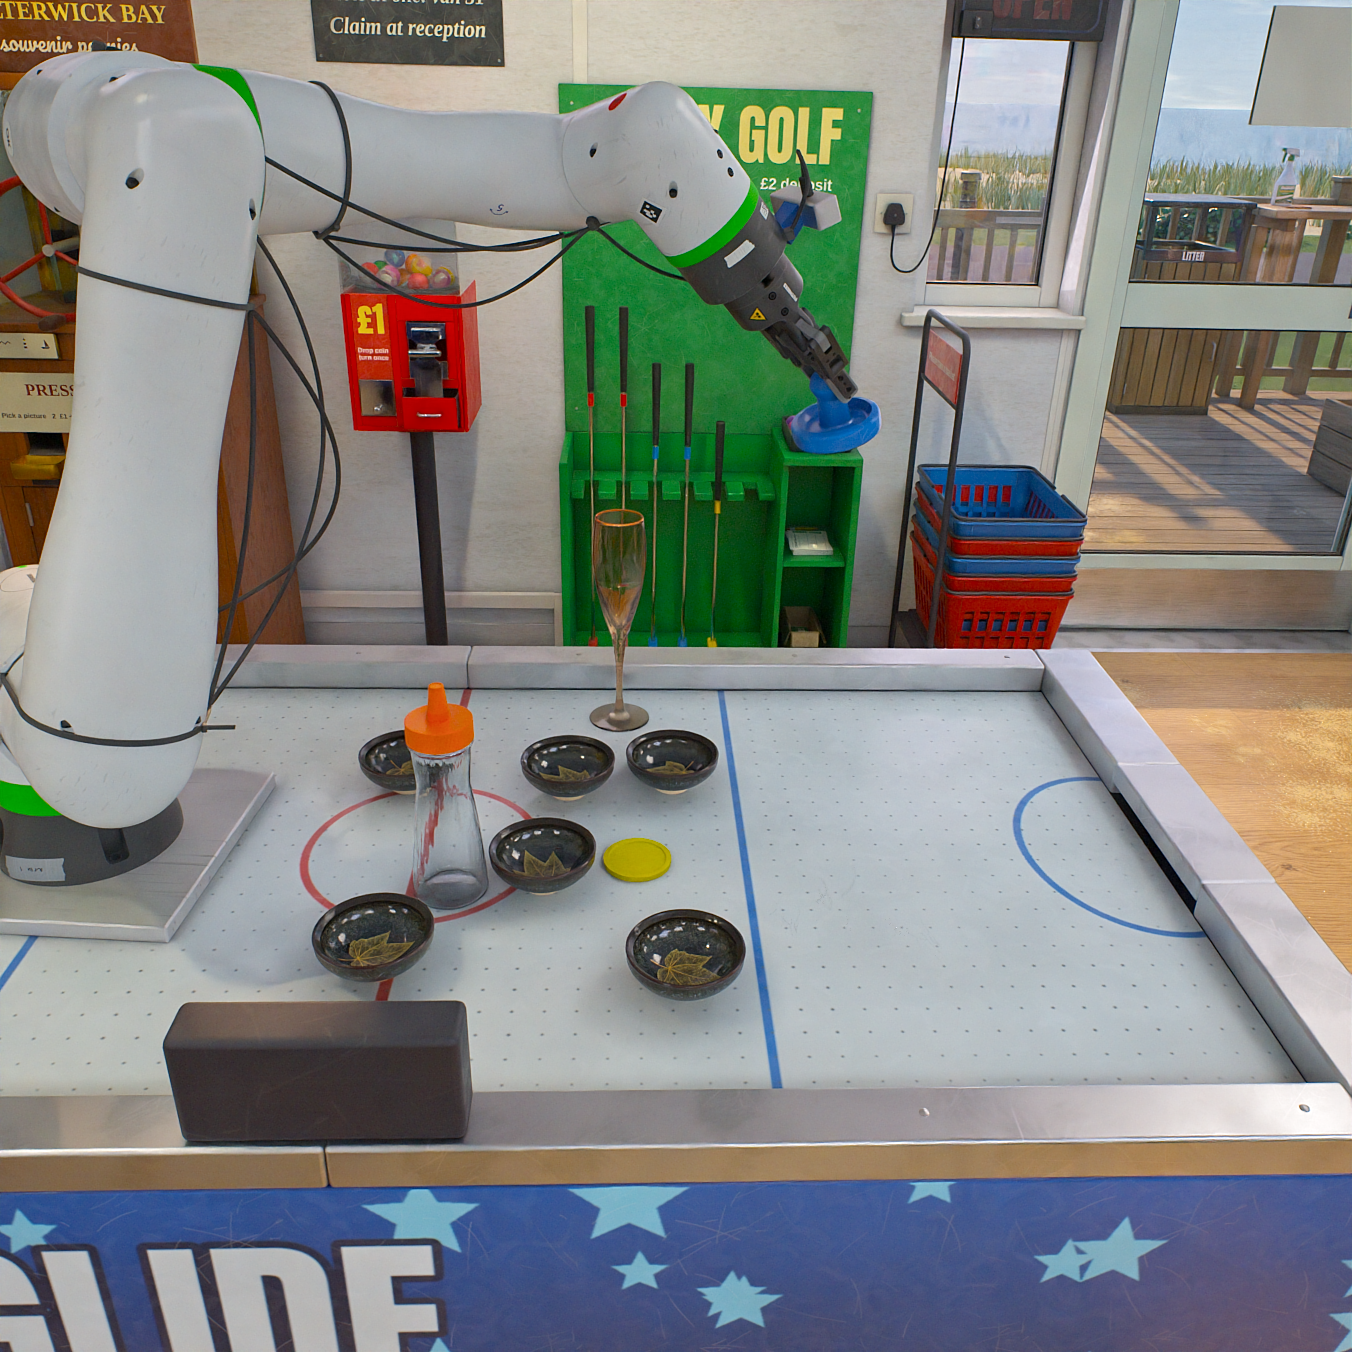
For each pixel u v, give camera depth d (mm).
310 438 3018
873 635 3318
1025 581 2737
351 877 1061
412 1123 746
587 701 1378
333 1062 721
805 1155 764
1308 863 2450
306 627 3242
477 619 3256
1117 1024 916
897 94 2719
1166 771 1197
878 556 3219
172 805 1084
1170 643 3427
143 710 817
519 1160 756
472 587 3214
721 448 2932
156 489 783
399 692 1387
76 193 795
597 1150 755
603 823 1149
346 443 3027
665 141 999
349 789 1193
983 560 2709
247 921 1002
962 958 981
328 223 990
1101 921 1030
